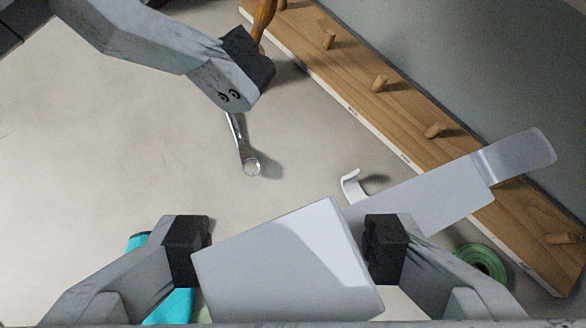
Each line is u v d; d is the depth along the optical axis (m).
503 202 0.436
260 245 0.083
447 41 0.435
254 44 0.082
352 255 0.084
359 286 0.082
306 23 0.516
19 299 0.339
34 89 0.432
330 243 0.084
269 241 0.083
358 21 0.530
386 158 0.458
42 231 0.366
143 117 0.436
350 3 0.517
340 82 0.479
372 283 0.083
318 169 0.438
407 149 0.449
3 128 0.406
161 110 0.443
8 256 0.353
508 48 0.383
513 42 0.374
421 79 0.512
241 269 0.081
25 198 0.378
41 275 0.350
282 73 0.492
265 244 0.083
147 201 0.394
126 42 0.066
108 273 0.075
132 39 0.064
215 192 0.408
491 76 0.421
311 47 0.498
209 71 0.078
